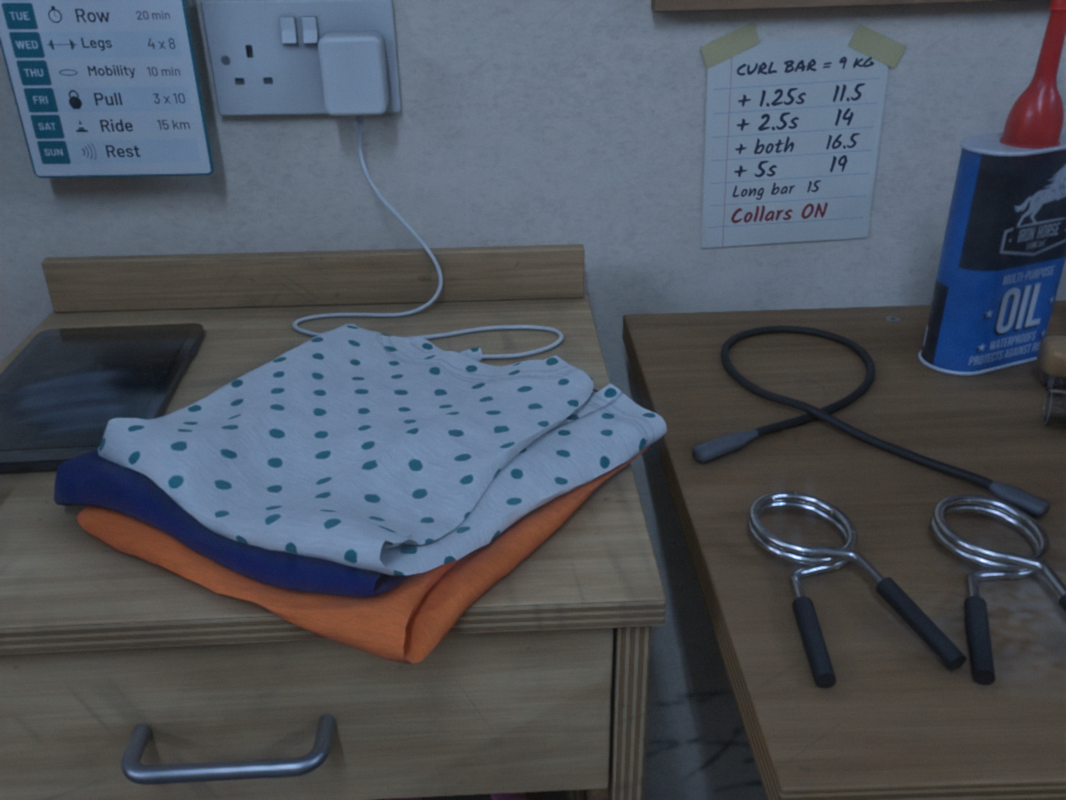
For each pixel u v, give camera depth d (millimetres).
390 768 541
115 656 496
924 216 867
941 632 467
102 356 717
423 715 524
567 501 536
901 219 868
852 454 636
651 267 878
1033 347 748
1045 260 712
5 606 483
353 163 824
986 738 426
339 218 845
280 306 820
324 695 514
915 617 476
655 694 1120
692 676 1109
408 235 855
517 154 826
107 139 775
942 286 720
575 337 758
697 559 558
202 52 778
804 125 824
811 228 866
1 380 685
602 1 773
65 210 832
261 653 499
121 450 534
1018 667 464
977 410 686
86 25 737
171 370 695
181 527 497
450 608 464
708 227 861
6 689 502
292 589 472
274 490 523
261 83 782
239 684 508
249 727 522
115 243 847
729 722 1145
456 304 821
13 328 880
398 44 782
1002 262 695
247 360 729
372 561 439
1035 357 753
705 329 817
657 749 1160
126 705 511
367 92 755
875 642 479
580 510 548
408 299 822
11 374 692
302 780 542
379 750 535
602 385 684
